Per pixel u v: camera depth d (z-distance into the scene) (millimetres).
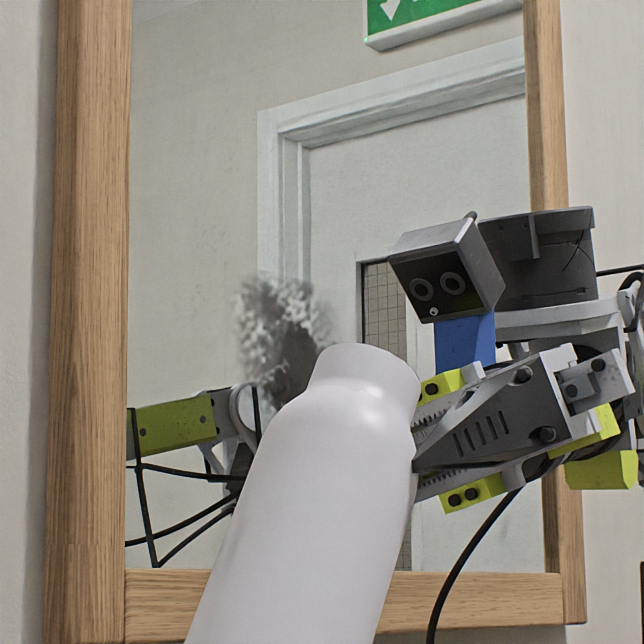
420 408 682
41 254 861
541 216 731
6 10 863
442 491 680
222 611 537
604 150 1482
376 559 560
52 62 887
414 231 703
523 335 755
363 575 552
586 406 622
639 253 1518
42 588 830
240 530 562
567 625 1301
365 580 552
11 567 814
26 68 870
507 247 731
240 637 525
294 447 576
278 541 548
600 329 751
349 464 569
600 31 1509
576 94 1447
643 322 809
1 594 806
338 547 549
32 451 837
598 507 1376
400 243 699
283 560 542
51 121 880
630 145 1533
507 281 744
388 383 607
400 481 580
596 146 1468
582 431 619
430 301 698
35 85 874
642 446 1024
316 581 539
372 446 576
